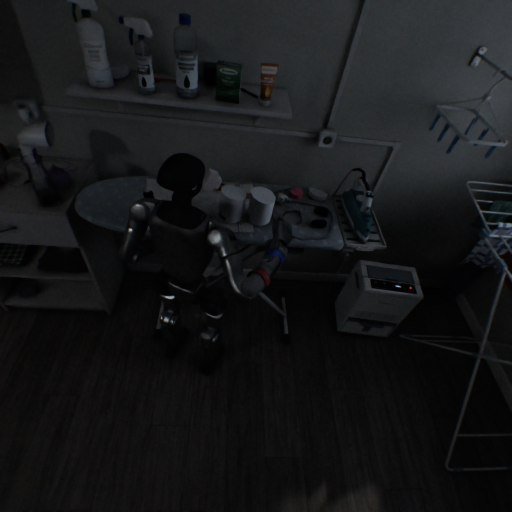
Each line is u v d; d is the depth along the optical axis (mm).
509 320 1957
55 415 1594
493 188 1759
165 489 1458
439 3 1123
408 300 1758
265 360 1916
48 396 1646
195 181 907
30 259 1731
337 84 1327
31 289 1878
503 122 1468
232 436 1632
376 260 2213
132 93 1132
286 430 1681
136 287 2134
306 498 1500
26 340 1817
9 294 1895
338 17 1150
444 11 1142
